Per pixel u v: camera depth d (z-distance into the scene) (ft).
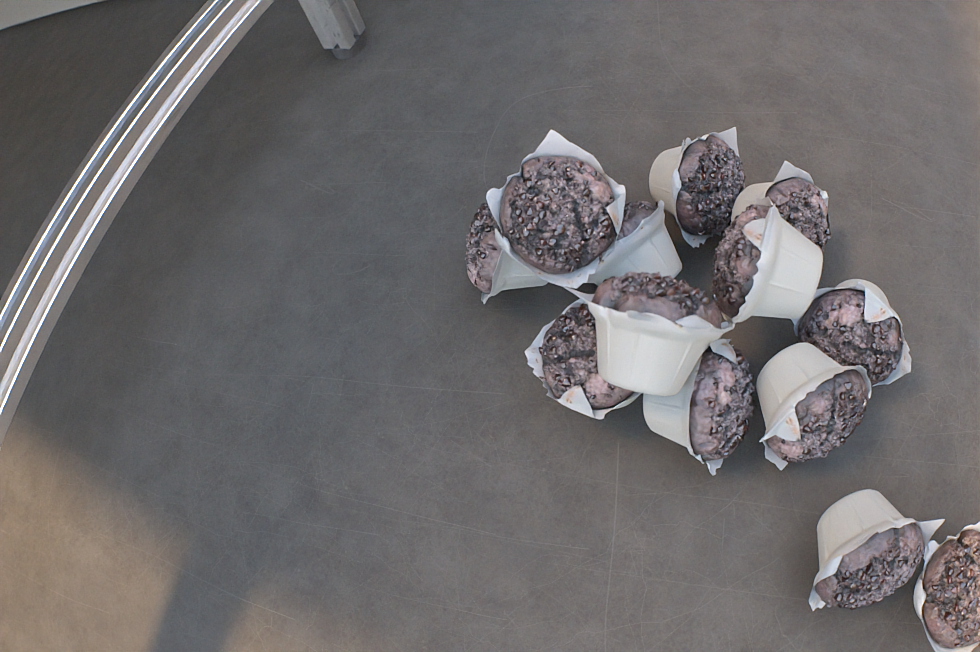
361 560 1.798
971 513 1.463
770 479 1.663
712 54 2.386
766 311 1.501
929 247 1.841
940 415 1.610
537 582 1.678
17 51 4.393
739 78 2.303
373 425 1.979
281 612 1.767
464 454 1.881
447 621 1.675
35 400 2.360
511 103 2.458
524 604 1.658
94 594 1.899
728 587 1.563
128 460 2.114
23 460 2.234
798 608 1.492
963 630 1.132
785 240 1.435
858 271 1.865
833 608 1.466
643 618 1.577
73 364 2.388
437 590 1.719
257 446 2.029
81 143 3.152
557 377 1.644
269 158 2.623
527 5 2.736
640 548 1.662
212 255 2.448
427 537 1.793
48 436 2.255
